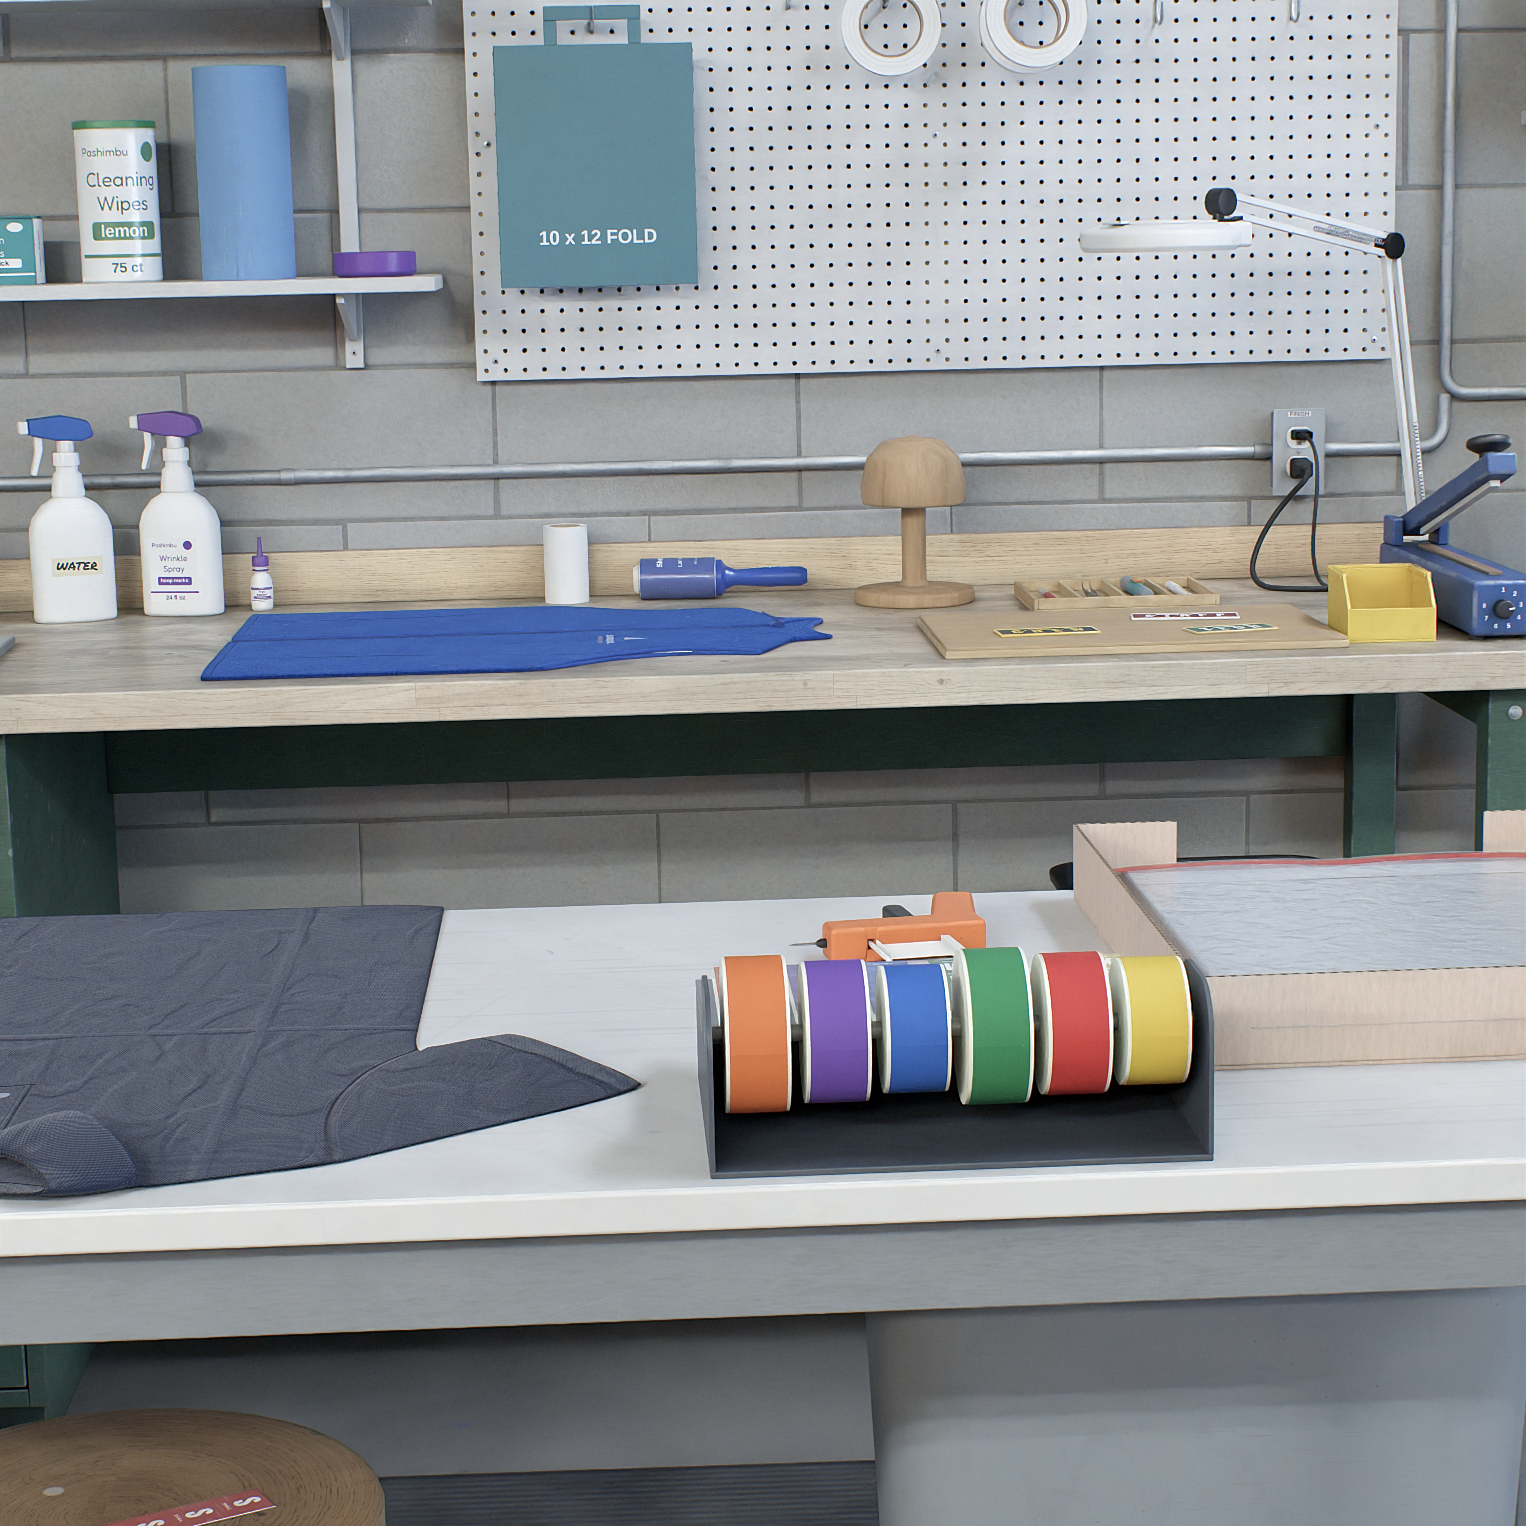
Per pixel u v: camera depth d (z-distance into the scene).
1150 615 3.668
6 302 4.022
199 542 3.969
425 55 3.994
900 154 4.020
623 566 4.100
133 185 3.843
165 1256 1.707
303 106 3.997
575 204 3.947
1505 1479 2.174
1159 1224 1.733
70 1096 1.879
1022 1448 2.137
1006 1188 1.699
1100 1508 2.150
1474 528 4.176
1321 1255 1.742
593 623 3.765
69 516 3.925
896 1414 2.154
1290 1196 1.708
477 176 3.997
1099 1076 1.720
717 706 3.391
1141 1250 1.736
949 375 4.103
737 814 4.194
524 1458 3.546
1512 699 3.492
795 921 2.323
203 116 3.834
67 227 4.009
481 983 2.156
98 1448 2.018
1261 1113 1.806
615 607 3.983
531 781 4.171
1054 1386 2.128
